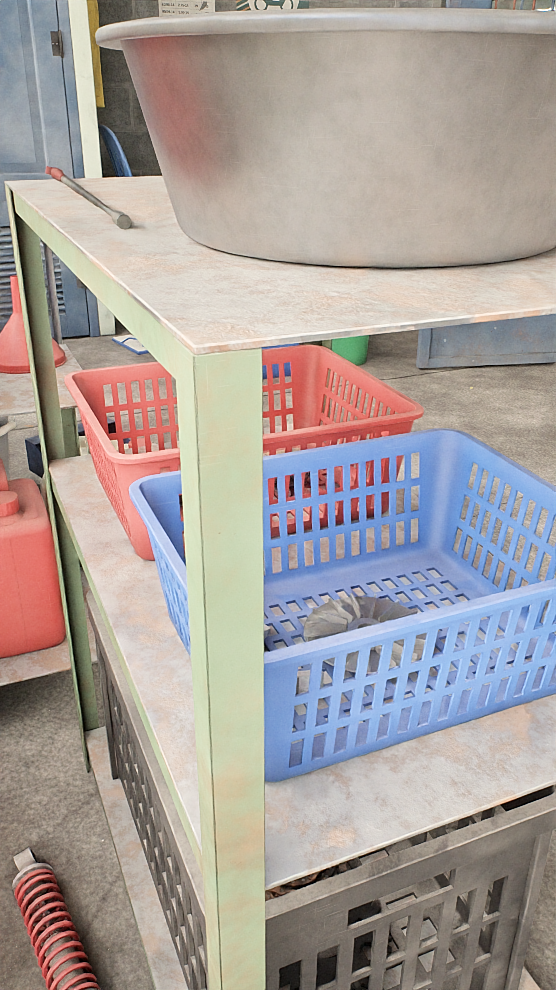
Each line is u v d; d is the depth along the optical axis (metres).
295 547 0.856
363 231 0.444
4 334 1.256
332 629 0.700
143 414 1.010
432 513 0.831
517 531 0.730
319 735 0.607
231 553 0.375
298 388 1.083
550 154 0.438
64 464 1.042
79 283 3.358
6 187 0.891
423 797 0.554
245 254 0.488
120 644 0.705
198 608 0.395
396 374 3.042
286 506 0.763
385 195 0.429
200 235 0.507
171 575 0.642
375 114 0.403
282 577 0.784
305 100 0.406
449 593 0.774
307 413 1.095
